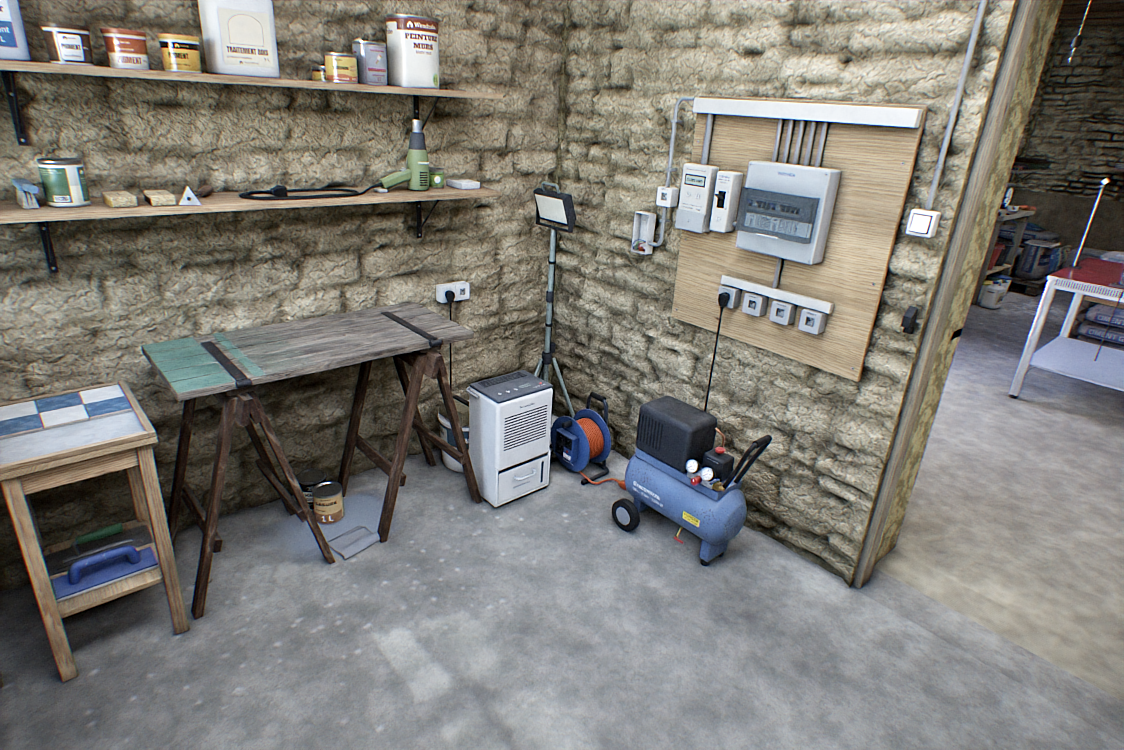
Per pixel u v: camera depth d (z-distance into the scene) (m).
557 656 2.028
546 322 3.087
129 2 1.880
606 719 1.831
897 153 1.949
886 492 2.247
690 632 2.154
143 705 1.784
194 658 1.938
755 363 2.515
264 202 2.050
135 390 2.220
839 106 2.014
